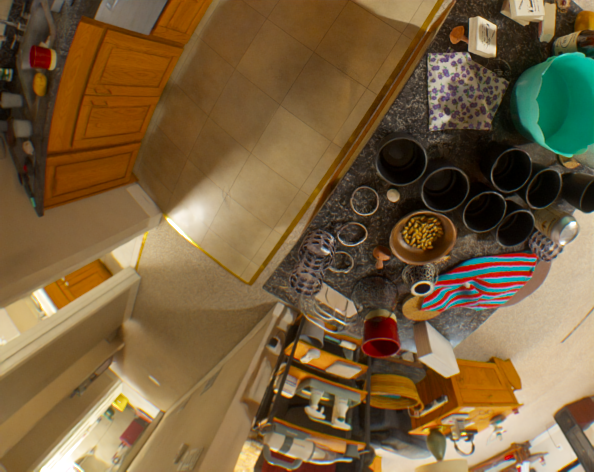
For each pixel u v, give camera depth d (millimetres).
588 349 1054
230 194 1355
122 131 1065
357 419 646
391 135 491
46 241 385
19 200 373
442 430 509
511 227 480
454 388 761
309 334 981
